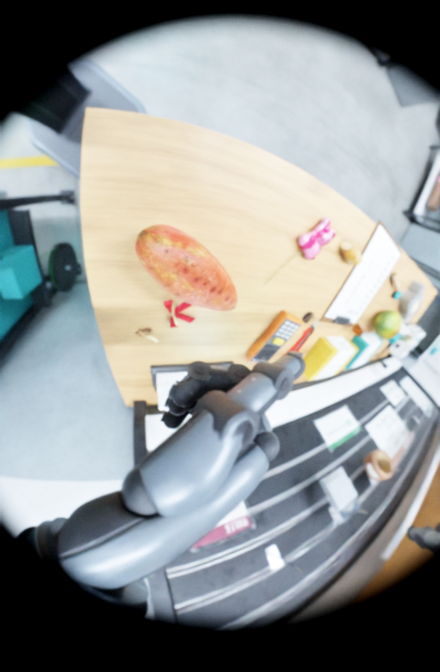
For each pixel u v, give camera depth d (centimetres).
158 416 43.1
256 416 7.0
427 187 104.3
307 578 17.4
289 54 39.9
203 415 6.5
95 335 65.9
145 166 16.2
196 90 48.9
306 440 50.0
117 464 33.8
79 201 65.4
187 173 18.5
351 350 55.3
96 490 26.6
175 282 19.0
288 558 22.0
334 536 25.5
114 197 17.2
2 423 25.3
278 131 72.4
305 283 38.0
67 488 23.7
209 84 48.0
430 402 81.7
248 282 33.2
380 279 46.6
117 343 31.8
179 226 22.9
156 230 16.0
